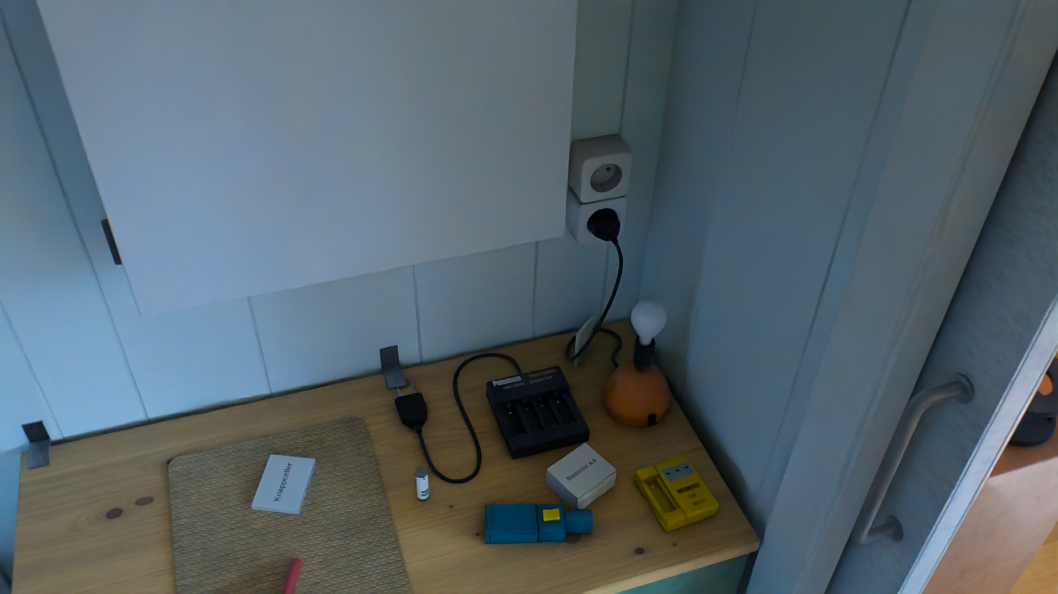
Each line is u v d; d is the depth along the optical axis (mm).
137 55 765
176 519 1064
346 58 827
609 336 1310
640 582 1037
